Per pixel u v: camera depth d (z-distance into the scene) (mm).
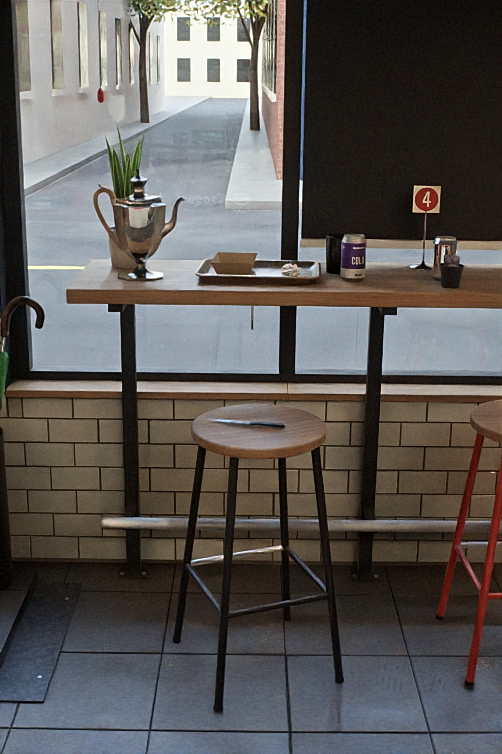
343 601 2929
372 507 3005
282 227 2929
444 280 2600
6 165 2878
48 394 2959
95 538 3118
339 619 2831
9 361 3009
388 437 3020
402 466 3047
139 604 2899
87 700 2447
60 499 3081
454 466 3047
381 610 2881
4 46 2783
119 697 2461
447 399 2962
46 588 2970
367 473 2984
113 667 2587
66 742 2289
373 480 2991
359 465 3046
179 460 3043
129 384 2906
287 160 2873
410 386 3033
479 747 2287
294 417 2497
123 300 2552
